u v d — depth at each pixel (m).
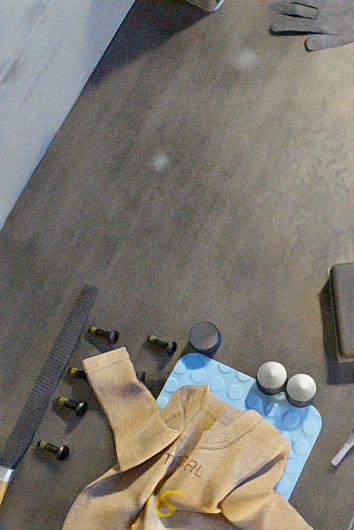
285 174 0.808
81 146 0.820
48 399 0.721
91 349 0.747
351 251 0.780
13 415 0.726
